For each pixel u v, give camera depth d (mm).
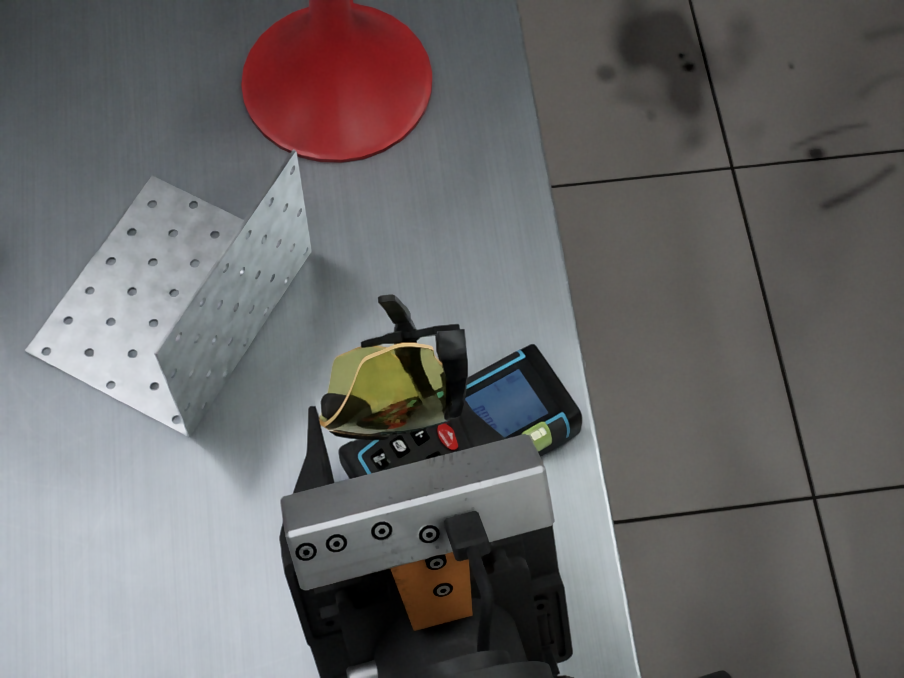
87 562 698
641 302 1773
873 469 1684
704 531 1650
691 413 1711
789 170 1858
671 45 1940
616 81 1913
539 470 487
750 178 1852
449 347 533
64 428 728
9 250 771
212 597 692
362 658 555
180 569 698
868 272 1796
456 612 521
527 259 773
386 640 546
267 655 680
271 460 722
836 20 1963
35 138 801
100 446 724
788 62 1931
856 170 1860
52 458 721
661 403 1716
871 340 1756
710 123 1887
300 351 748
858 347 1752
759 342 1753
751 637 1598
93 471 718
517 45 833
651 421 1706
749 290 1783
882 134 1884
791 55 1936
